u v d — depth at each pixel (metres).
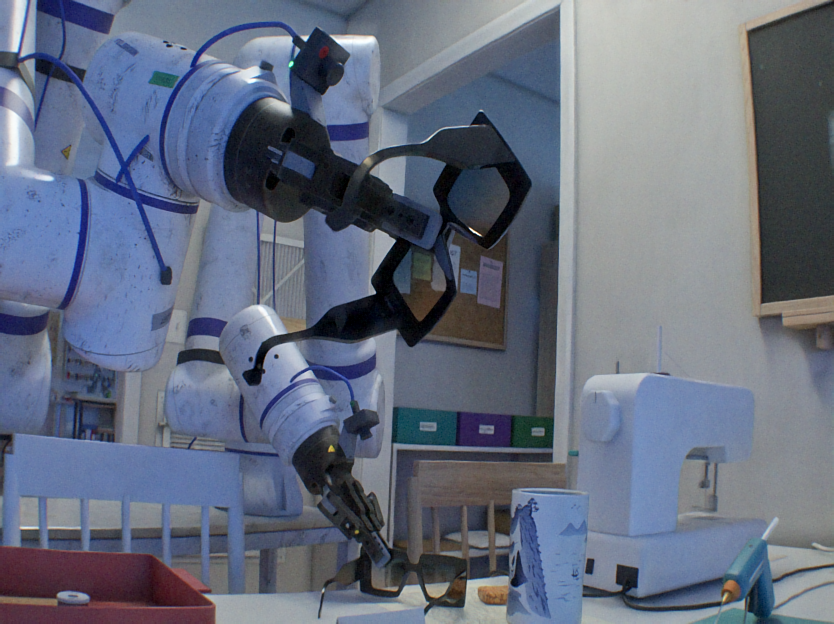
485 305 3.728
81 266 0.549
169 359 2.785
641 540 0.934
